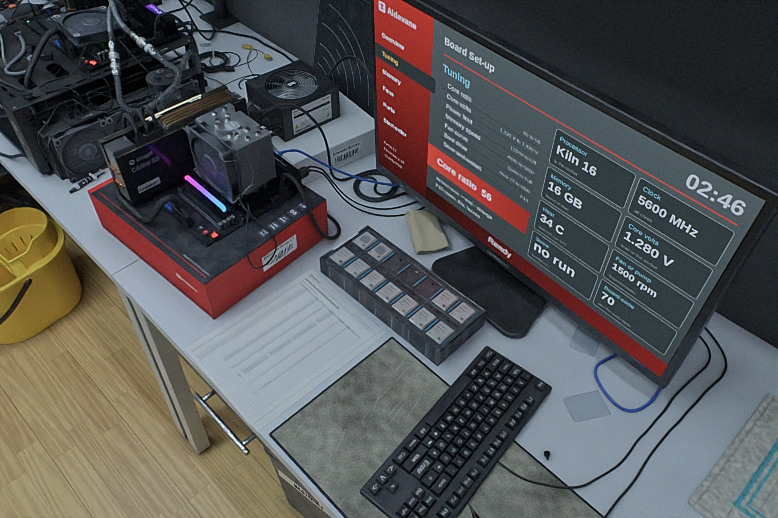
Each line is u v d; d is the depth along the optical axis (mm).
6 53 1520
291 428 1093
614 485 1045
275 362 1182
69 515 1725
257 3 1895
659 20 1075
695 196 833
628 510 1019
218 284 1199
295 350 1201
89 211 1436
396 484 1012
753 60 1005
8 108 1379
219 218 1271
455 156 1186
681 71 1092
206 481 1793
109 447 1853
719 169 789
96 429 1890
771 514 1019
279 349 1201
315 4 1702
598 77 1209
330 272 1303
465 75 1052
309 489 1039
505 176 1104
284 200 1318
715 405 1149
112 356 2058
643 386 1170
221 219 1266
